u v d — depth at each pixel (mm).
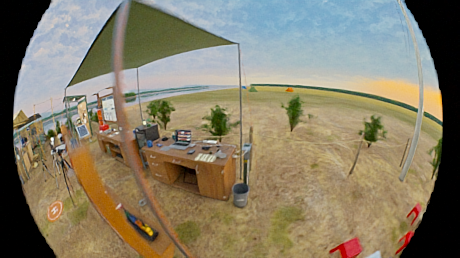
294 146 3712
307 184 2111
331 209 1404
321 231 1110
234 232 1385
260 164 2971
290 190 2050
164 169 2116
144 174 2554
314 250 877
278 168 2751
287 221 1445
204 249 1127
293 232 1244
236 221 1565
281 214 1589
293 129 5190
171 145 2211
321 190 1870
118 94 324
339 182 1917
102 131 3205
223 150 2047
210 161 1739
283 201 1833
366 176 1755
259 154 3427
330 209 1412
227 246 1178
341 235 898
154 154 2088
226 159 1786
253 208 1779
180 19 642
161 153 1966
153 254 385
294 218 1466
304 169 2580
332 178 2090
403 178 879
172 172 2268
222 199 1897
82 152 210
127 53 934
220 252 1094
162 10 461
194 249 1114
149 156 2161
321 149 3335
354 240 589
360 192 1451
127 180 2257
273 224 1443
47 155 1936
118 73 281
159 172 2201
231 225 1500
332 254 700
